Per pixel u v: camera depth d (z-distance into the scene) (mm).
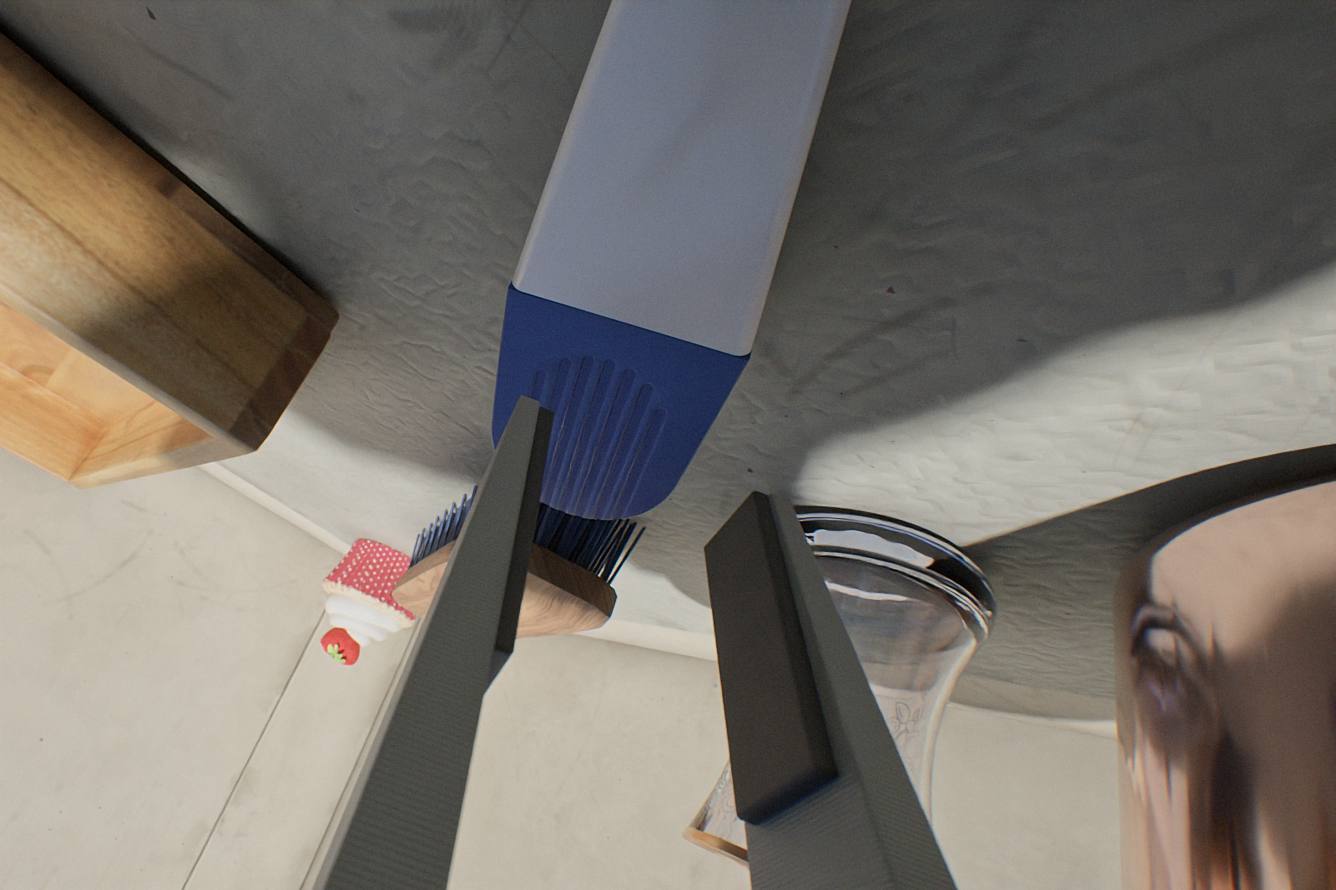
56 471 390
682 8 71
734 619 66
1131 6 70
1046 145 84
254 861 468
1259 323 93
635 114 79
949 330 114
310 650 510
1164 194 84
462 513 312
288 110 132
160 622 444
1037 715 248
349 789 515
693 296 92
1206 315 95
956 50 80
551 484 127
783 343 133
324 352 222
